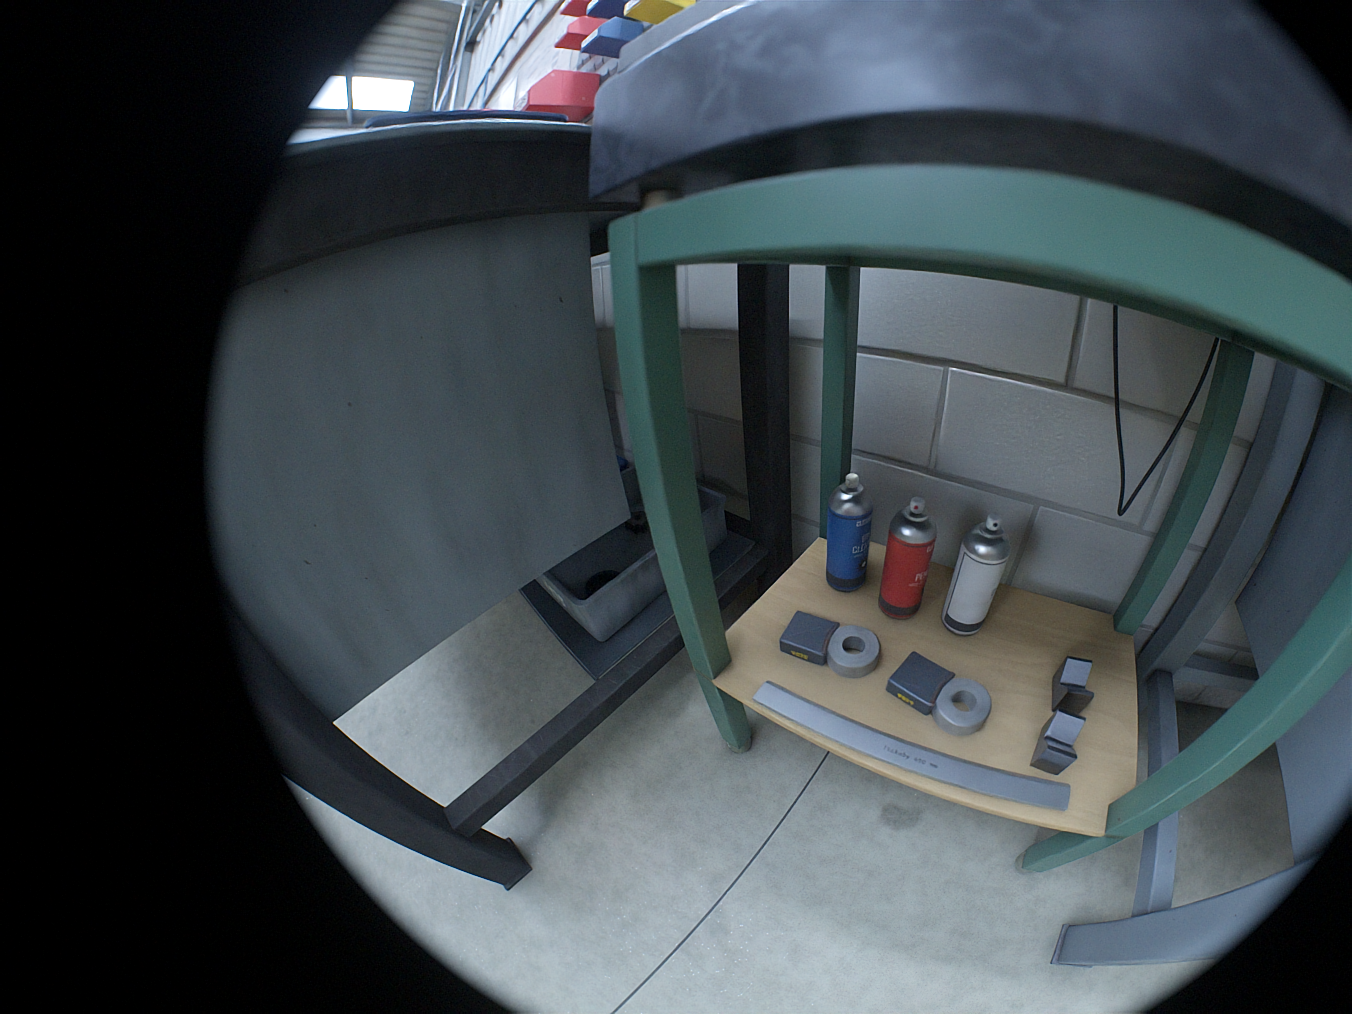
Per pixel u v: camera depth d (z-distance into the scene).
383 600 0.208
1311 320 0.065
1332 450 0.203
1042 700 0.407
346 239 0.100
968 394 0.607
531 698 0.581
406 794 0.157
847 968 0.232
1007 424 0.592
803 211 0.165
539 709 0.564
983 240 0.134
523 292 0.312
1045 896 0.293
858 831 0.451
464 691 0.531
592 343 0.413
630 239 0.227
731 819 0.458
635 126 0.175
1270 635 0.257
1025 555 0.658
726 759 0.561
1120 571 0.567
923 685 0.420
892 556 0.509
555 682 0.634
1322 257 0.068
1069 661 0.408
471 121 0.139
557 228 0.319
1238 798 0.287
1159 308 0.323
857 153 0.173
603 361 1.092
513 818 0.342
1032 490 0.609
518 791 0.301
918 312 0.594
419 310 0.212
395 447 0.219
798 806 0.491
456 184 0.168
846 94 0.121
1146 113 0.070
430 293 0.217
